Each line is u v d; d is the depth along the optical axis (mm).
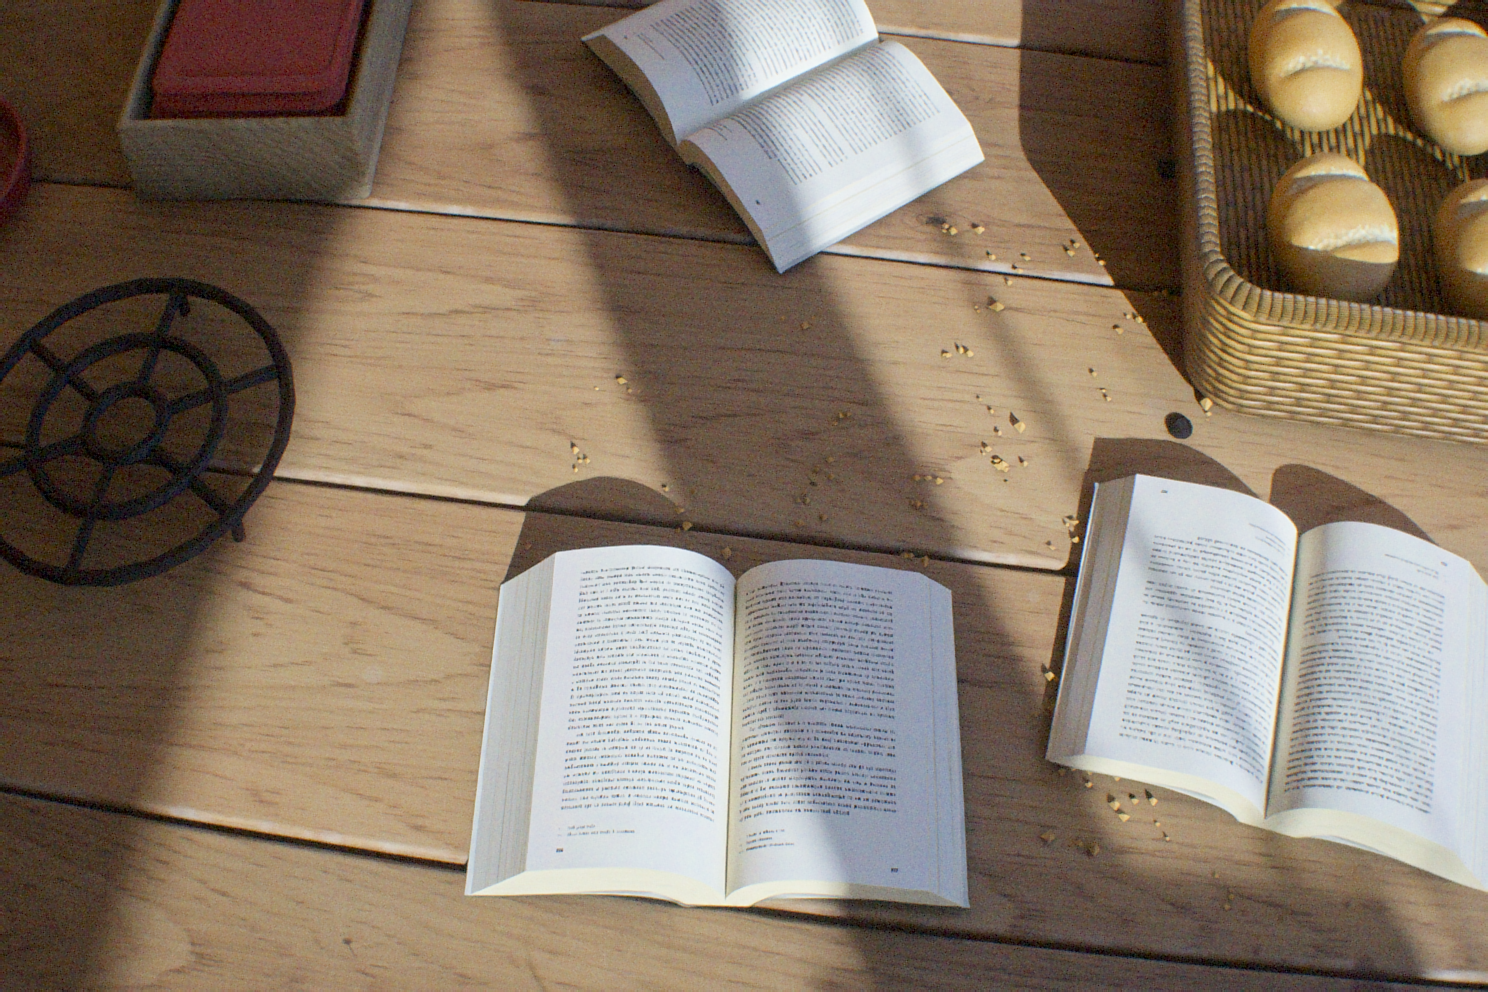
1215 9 1022
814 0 988
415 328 887
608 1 1035
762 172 919
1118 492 814
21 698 764
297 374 870
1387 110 974
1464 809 713
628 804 705
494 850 716
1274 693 752
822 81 959
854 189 922
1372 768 711
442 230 926
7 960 693
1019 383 867
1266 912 708
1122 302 898
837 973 695
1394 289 895
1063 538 815
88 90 995
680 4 993
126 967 693
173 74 918
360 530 817
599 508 825
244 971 693
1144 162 958
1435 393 812
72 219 934
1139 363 875
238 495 828
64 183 957
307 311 894
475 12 1029
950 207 936
